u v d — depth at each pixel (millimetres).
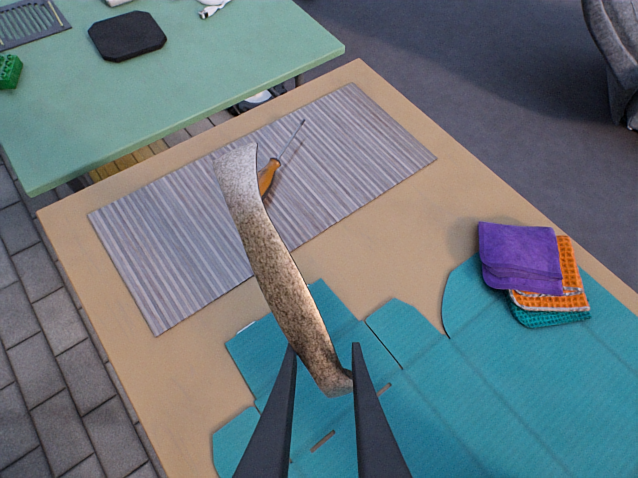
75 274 538
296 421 458
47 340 1223
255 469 144
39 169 619
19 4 811
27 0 818
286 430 160
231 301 528
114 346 494
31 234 1392
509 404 477
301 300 185
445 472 439
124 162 1563
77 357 1199
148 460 1082
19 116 670
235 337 502
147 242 562
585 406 479
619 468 449
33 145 642
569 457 452
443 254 575
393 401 473
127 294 527
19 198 1463
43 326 1241
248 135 666
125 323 508
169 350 494
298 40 797
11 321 1244
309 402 469
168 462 436
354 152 658
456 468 442
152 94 708
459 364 497
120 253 552
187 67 745
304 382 479
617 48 1422
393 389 479
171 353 492
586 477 443
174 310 516
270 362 489
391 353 500
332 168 639
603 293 551
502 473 441
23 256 1352
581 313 529
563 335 520
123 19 790
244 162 190
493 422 466
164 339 500
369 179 632
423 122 701
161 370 482
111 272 541
